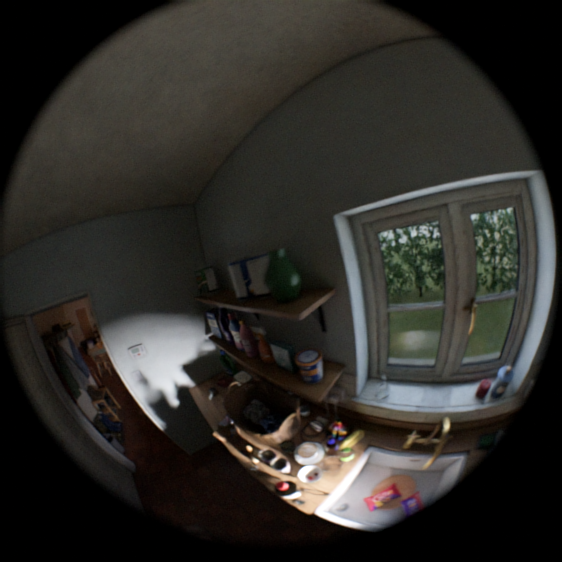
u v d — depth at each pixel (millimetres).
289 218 682
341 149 447
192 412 1064
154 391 900
